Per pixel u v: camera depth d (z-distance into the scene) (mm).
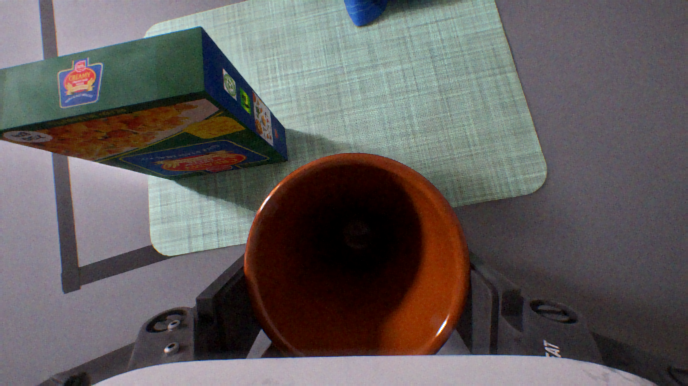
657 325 196
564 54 235
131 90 121
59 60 128
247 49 269
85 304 246
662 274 200
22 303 253
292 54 262
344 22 262
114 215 258
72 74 126
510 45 242
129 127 140
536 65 236
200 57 120
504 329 66
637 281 201
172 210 250
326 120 247
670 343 193
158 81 120
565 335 53
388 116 241
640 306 199
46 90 126
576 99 228
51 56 297
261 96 259
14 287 257
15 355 246
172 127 147
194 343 57
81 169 270
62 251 257
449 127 234
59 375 53
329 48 259
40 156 278
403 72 247
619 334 197
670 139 215
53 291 252
